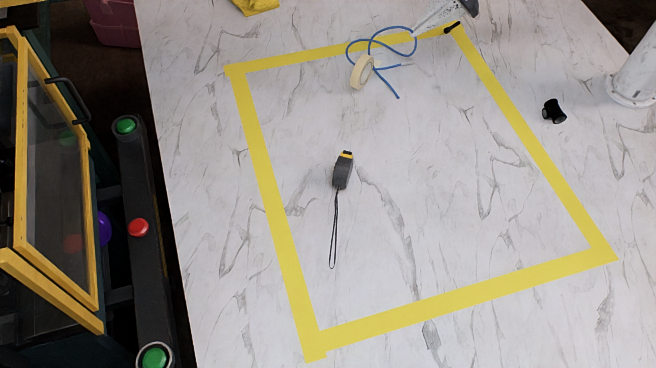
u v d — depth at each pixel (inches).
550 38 51.26
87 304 30.63
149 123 79.96
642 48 43.13
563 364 33.91
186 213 39.19
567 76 48.44
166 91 45.86
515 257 38.04
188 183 40.66
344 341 34.27
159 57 48.13
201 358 33.40
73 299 29.28
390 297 36.05
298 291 36.07
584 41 51.18
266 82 46.83
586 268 37.72
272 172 41.47
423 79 47.64
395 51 49.22
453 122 44.93
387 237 38.61
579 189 41.51
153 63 47.69
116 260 54.84
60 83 52.20
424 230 39.03
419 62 48.84
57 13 93.08
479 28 51.75
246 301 35.57
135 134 43.94
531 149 43.57
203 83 46.52
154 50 48.62
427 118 45.09
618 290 36.87
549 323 35.39
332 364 33.45
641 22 96.76
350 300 35.84
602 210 40.49
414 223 39.33
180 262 37.00
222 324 34.65
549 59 49.62
